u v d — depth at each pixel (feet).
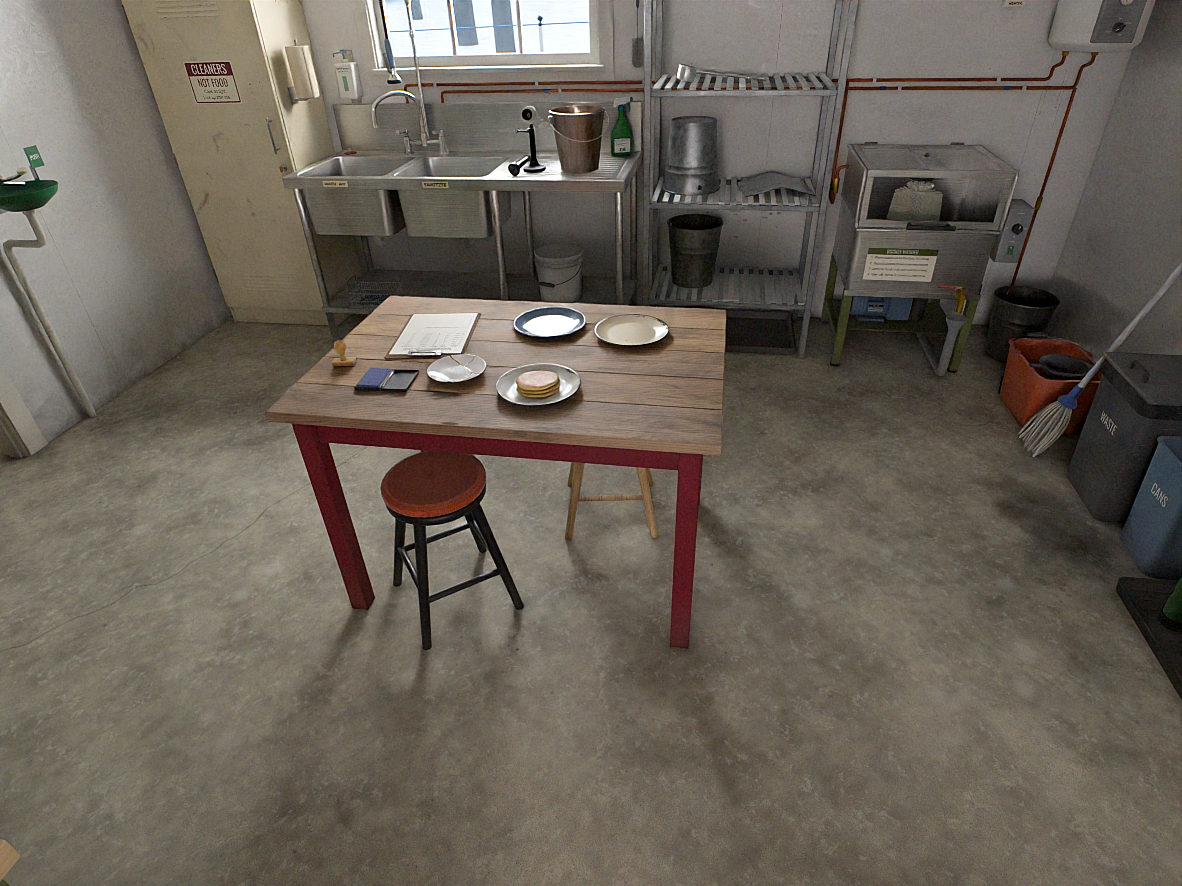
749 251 12.466
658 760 5.714
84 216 10.413
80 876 5.070
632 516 8.319
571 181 10.227
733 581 7.378
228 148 11.544
